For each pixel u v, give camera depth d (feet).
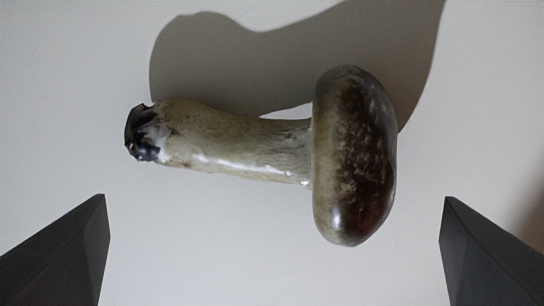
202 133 0.479
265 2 0.489
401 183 0.543
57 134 0.538
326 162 0.431
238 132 0.482
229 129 0.484
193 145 0.478
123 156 0.544
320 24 0.493
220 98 0.520
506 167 0.533
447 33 0.492
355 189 0.434
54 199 0.563
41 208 0.567
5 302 0.293
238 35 0.499
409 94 0.512
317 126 0.435
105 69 0.514
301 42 0.499
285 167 0.473
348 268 0.578
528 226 0.554
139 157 0.490
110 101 0.525
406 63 0.503
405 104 0.516
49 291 0.331
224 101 0.521
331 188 0.433
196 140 0.478
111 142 0.539
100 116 0.530
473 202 0.547
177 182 0.551
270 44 0.501
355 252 0.571
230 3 0.490
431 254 0.569
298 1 0.487
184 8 0.493
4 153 0.547
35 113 0.532
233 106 0.522
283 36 0.498
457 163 0.534
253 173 0.484
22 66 0.516
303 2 0.487
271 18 0.493
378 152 0.437
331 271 0.580
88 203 0.396
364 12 0.489
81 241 0.363
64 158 0.547
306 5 0.488
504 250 0.338
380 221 0.463
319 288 0.587
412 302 0.589
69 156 0.546
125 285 0.595
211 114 0.489
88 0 0.494
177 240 0.574
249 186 0.550
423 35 0.494
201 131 0.479
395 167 0.455
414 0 0.484
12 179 0.557
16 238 0.580
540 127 0.519
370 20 0.491
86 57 0.511
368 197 0.440
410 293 0.585
